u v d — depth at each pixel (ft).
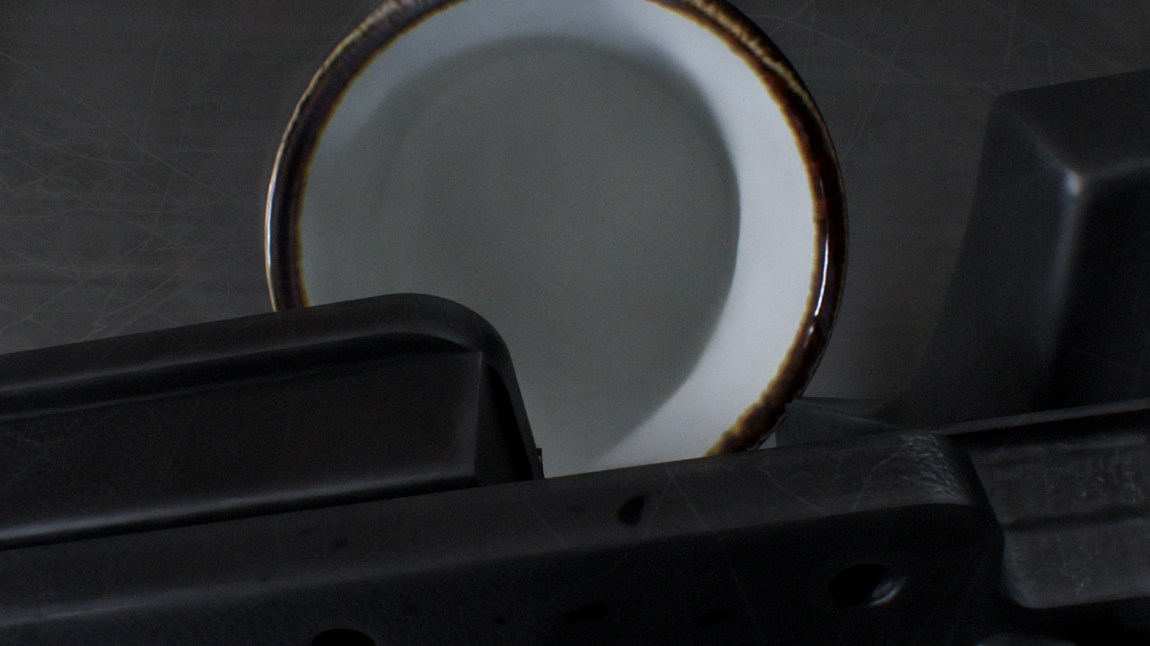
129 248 0.627
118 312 0.635
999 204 0.190
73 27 0.602
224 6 0.601
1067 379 0.184
